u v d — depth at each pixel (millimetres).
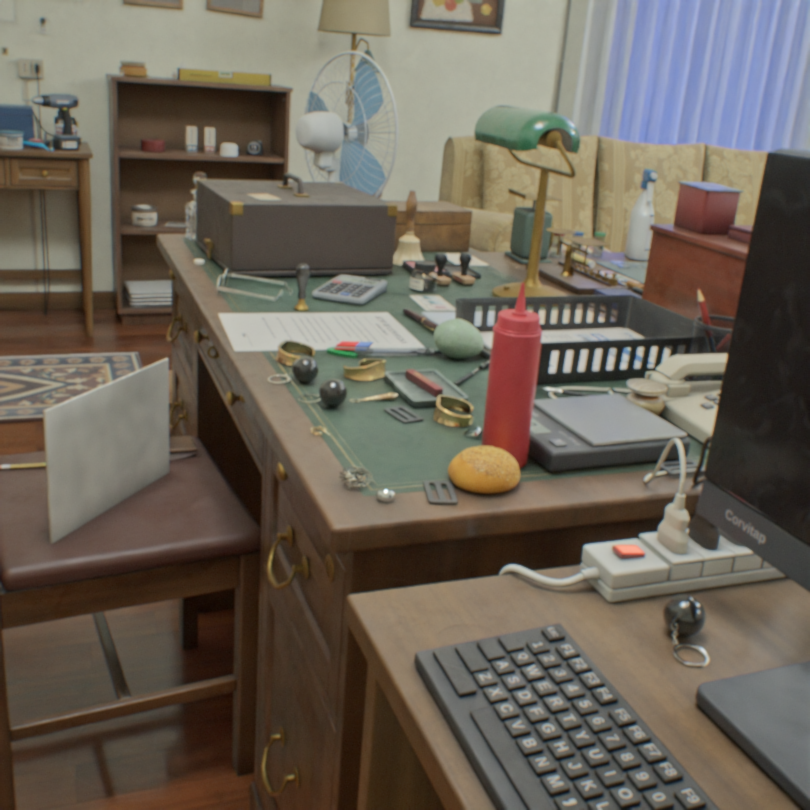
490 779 623
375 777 882
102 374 3492
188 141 4108
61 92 4021
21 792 1543
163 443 1619
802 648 819
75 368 3533
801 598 900
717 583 905
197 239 2092
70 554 1365
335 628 1000
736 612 867
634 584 868
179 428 2213
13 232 4141
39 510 1485
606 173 4135
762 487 774
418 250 2065
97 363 3605
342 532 886
